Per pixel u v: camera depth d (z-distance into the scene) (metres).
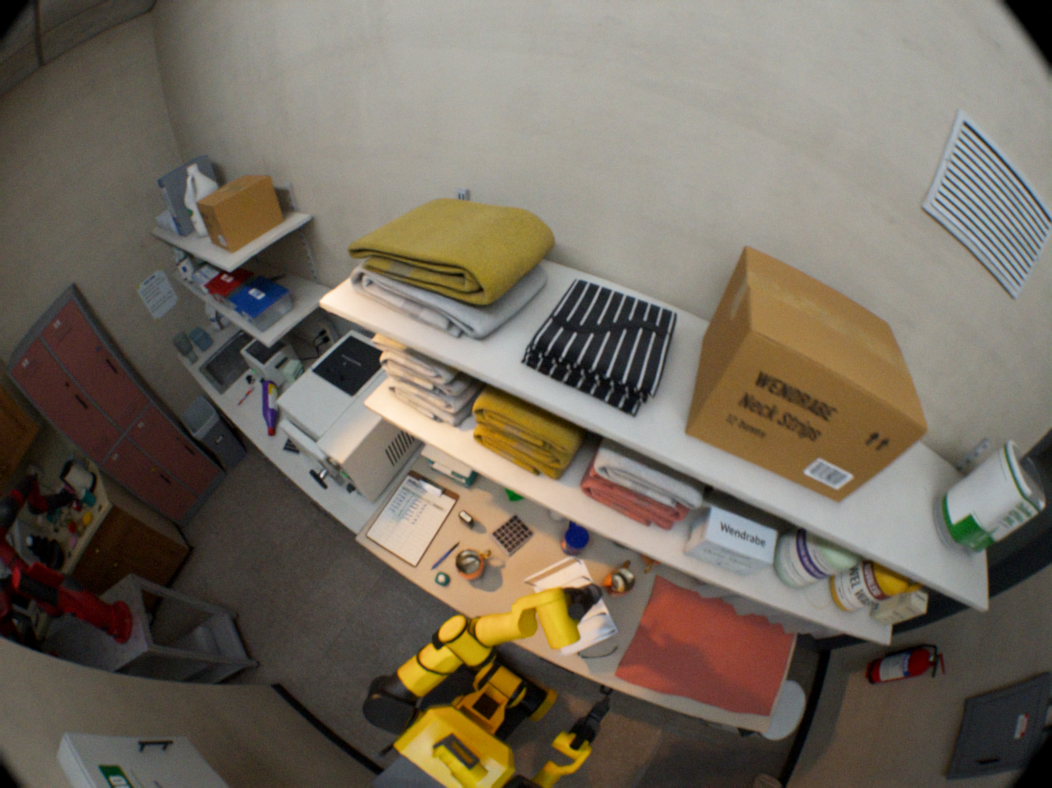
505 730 1.285
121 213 1.010
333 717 1.336
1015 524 0.175
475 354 0.563
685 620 1.018
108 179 0.826
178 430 1.694
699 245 0.565
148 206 1.158
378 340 0.773
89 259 0.927
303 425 1.103
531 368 0.545
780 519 0.733
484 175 0.675
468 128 0.604
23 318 0.593
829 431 0.343
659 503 0.677
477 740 0.598
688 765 1.185
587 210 0.631
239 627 1.557
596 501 0.775
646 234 0.606
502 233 0.546
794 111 0.312
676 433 0.482
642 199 0.561
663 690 0.870
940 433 0.434
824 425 0.343
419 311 0.591
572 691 1.538
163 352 1.648
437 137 0.647
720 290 0.601
